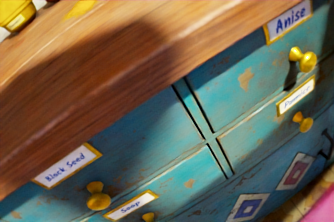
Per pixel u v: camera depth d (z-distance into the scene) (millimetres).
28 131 183
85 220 330
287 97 318
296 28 245
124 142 258
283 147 420
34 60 294
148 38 182
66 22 334
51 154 190
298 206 737
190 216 453
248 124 322
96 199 258
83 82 186
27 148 177
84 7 338
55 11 442
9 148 183
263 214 676
